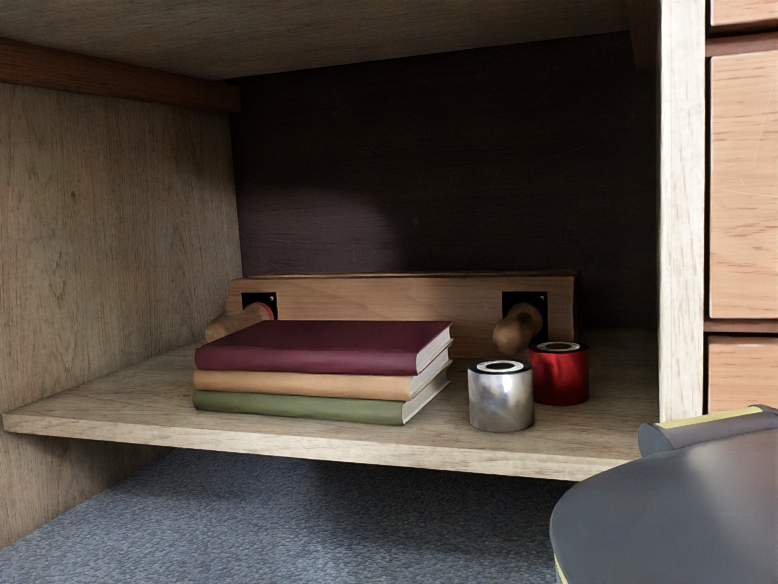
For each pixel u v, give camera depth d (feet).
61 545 2.441
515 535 2.338
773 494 0.741
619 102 3.105
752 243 1.214
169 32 2.432
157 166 3.218
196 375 2.297
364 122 3.516
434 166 3.431
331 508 2.617
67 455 2.714
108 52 2.693
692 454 0.903
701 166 1.223
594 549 0.743
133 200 3.068
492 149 3.324
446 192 3.431
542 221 3.298
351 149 3.561
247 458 3.163
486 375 1.964
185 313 3.411
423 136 3.426
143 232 3.129
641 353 2.756
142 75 3.004
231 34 2.520
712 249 1.238
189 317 3.440
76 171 2.761
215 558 2.299
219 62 3.033
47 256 2.627
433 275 2.986
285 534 2.436
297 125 3.640
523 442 1.894
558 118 3.203
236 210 3.832
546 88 3.200
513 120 3.271
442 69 3.345
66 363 2.712
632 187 3.142
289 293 3.104
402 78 3.417
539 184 3.277
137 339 3.090
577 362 2.159
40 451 2.593
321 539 2.387
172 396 2.531
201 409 2.336
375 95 3.475
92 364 2.839
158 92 3.102
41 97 2.600
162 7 2.110
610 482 0.881
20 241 2.514
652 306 3.191
